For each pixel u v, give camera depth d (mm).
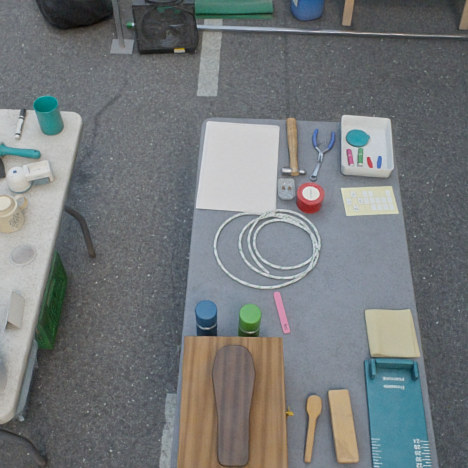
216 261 1740
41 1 3225
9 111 2057
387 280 1710
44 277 1714
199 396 1356
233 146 1974
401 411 1495
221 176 1906
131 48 3320
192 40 3243
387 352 1584
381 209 1844
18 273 1714
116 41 3351
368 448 1458
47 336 2283
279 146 1980
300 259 1746
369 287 1698
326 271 1725
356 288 1696
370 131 2015
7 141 1983
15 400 1524
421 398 1513
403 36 3380
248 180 1898
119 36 3264
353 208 1845
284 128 2024
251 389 1309
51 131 1982
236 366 1337
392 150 1914
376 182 1902
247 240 1780
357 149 1972
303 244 1774
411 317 1640
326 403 1517
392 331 1619
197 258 1745
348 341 1609
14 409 1523
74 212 2354
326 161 1947
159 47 3277
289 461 1440
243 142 1984
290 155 1938
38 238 1779
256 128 2018
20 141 1984
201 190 1875
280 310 1653
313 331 1623
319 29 3390
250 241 1778
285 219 1814
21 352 1585
